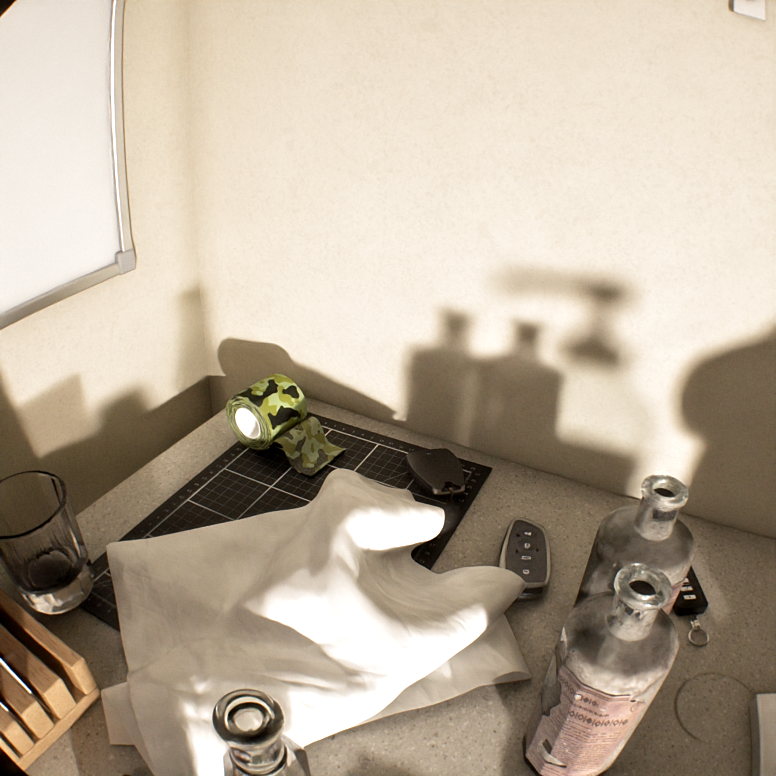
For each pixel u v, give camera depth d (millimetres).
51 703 300
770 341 442
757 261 423
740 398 472
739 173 403
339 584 377
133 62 501
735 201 413
